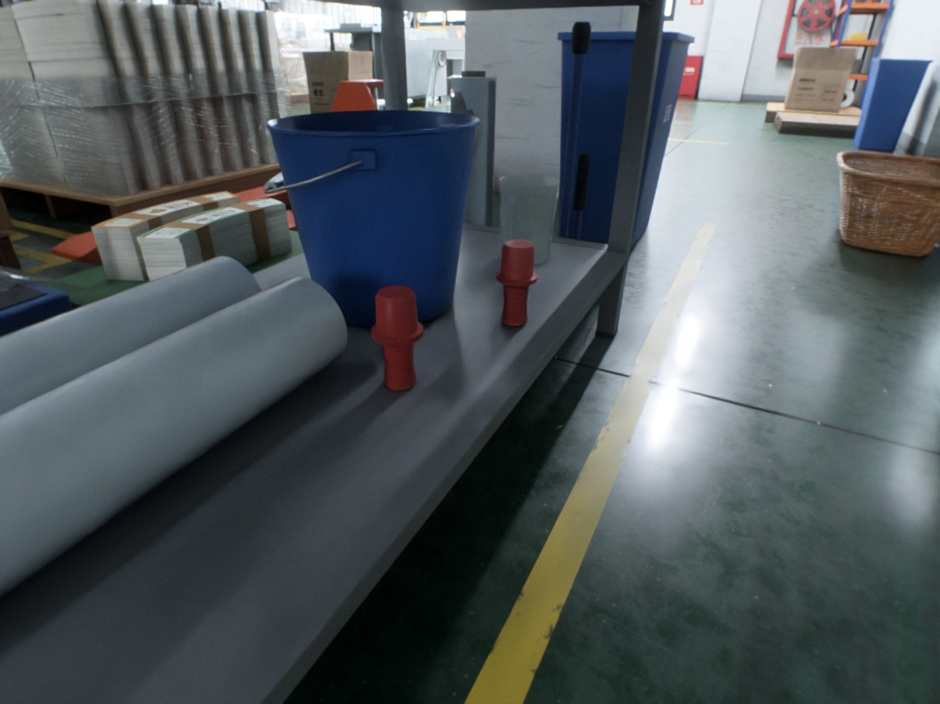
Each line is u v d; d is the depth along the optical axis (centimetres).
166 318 60.0
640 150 99.0
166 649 35.6
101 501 40.8
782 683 52.6
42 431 38.7
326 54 547.9
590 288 91.8
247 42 220.5
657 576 64.1
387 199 66.7
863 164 203.0
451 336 76.1
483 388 64.3
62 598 38.9
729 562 65.8
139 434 43.1
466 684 53.0
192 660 35.0
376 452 53.9
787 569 64.7
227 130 221.1
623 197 104.1
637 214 167.4
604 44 147.6
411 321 59.7
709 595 61.7
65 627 36.8
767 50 779.0
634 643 56.7
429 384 65.0
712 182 268.0
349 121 86.0
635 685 52.7
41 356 50.1
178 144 205.2
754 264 161.3
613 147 159.6
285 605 38.7
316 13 843.2
